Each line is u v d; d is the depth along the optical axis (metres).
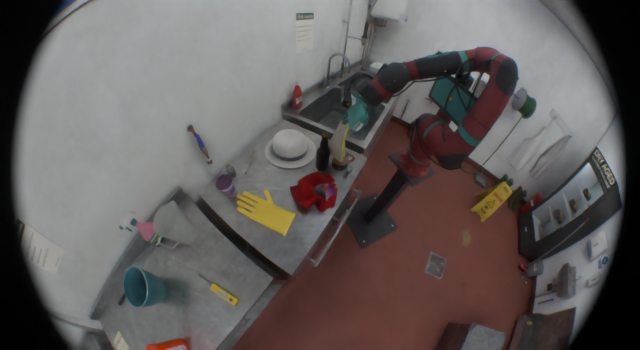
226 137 0.870
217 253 0.607
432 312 1.054
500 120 1.507
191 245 0.606
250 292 0.529
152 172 0.530
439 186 1.971
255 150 0.968
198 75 0.541
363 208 1.742
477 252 1.385
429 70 0.480
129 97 0.319
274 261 0.618
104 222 0.321
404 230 1.610
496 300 0.936
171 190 0.661
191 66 0.489
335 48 1.340
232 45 0.592
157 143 0.510
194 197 0.825
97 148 0.257
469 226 1.607
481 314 0.891
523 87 0.976
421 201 1.827
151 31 0.260
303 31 0.902
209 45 0.500
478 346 0.491
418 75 0.522
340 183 0.863
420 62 0.487
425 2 1.158
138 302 0.296
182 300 0.444
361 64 1.990
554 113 0.706
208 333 0.383
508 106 1.303
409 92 2.225
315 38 1.043
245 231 0.683
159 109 0.458
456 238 1.525
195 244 0.612
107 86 0.219
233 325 0.432
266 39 0.726
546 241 0.768
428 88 1.999
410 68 0.521
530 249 1.029
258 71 0.821
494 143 1.764
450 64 0.421
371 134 1.110
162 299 0.393
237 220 0.709
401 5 1.139
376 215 1.441
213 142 0.802
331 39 1.208
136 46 0.245
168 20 0.287
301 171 0.895
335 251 1.475
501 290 0.996
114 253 0.367
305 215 0.751
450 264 1.345
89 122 0.198
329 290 1.254
